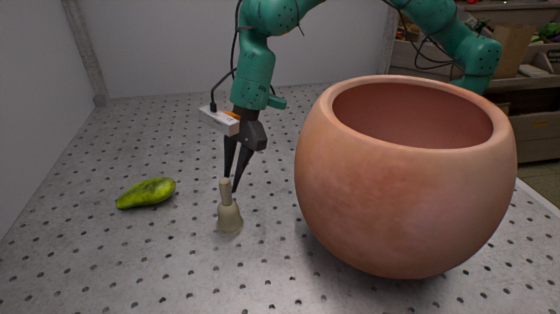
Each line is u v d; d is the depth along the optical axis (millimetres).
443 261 496
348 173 475
